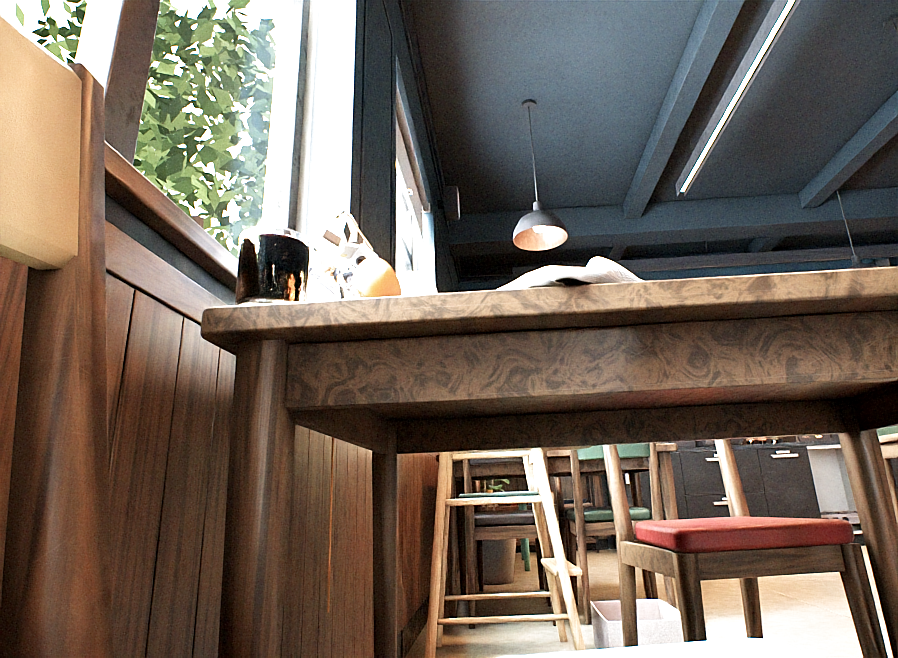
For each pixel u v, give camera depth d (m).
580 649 1.655
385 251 2.033
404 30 2.874
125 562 0.548
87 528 0.312
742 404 1.210
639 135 4.101
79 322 0.342
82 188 0.374
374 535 1.175
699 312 0.573
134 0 0.857
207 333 0.585
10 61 0.340
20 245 0.322
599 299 0.563
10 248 0.319
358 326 0.577
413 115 3.068
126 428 0.562
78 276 0.351
